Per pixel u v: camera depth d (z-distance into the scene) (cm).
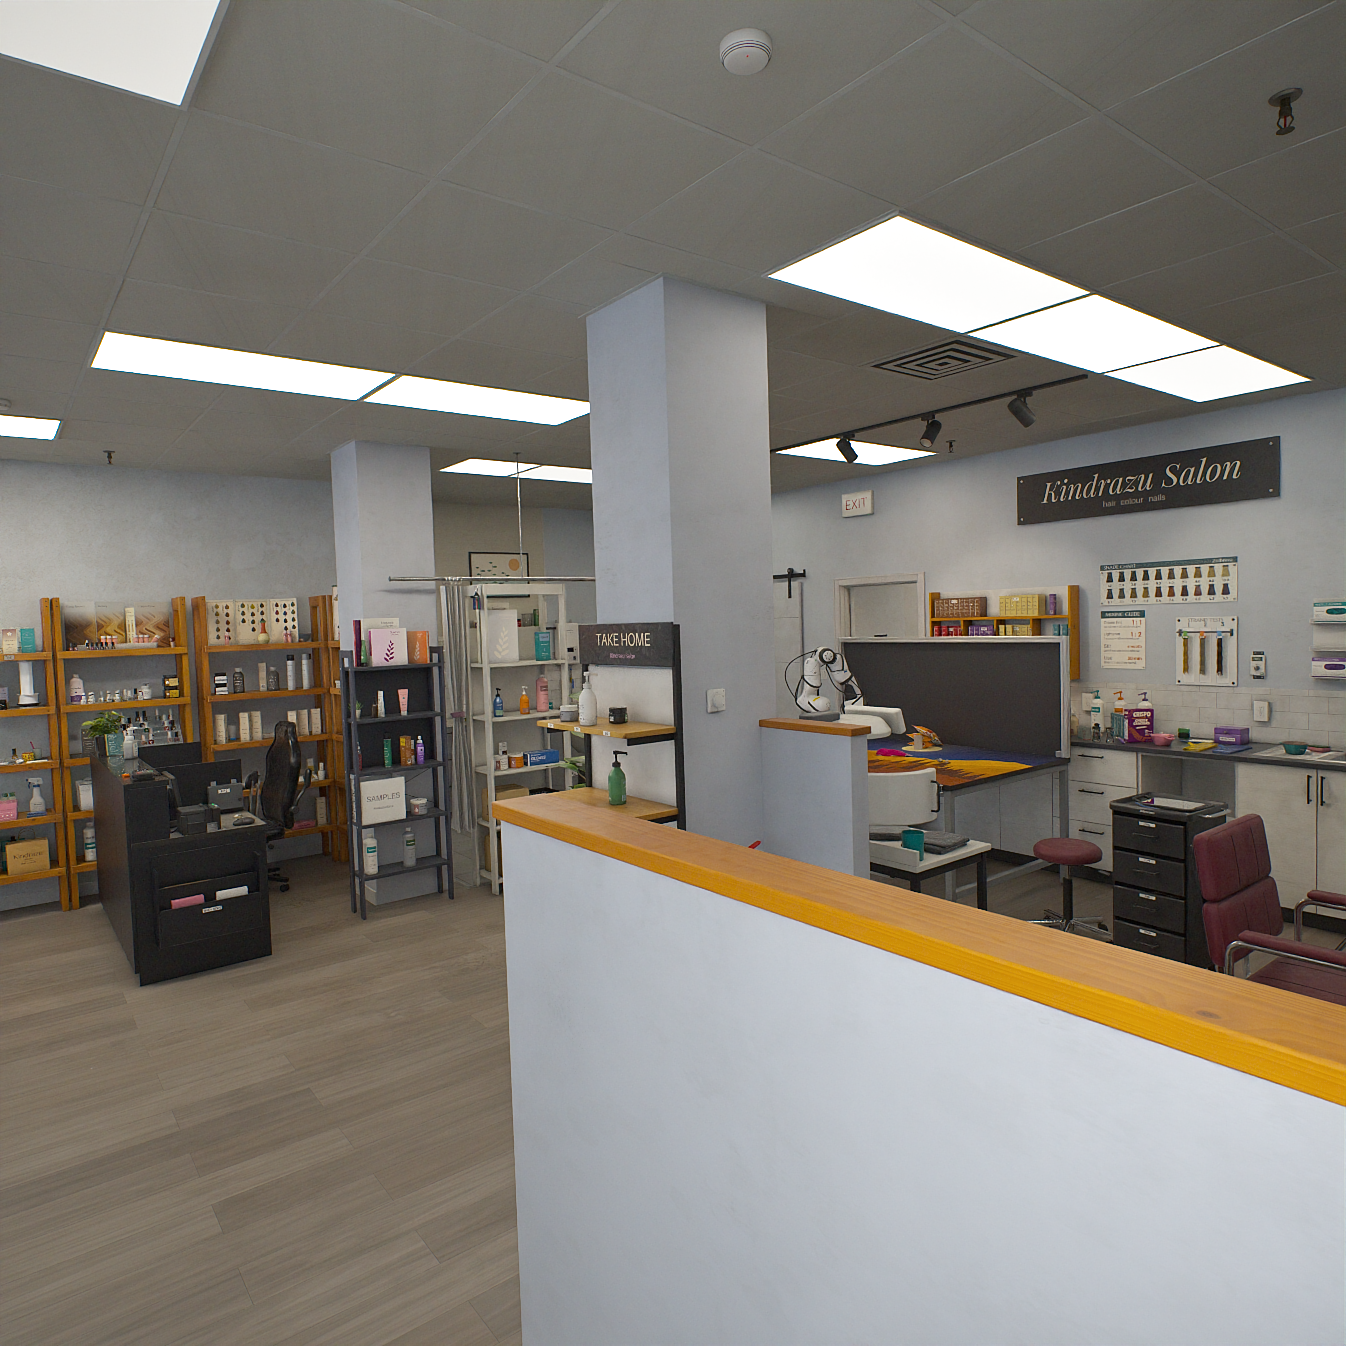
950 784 495.4
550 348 391.2
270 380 423.6
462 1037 390.5
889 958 86.1
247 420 505.8
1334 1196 58.2
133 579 638.9
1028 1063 75.0
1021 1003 75.2
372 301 328.3
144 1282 248.5
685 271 309.5
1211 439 565.0
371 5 172.7
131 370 400.6
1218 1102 63.4
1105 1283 70.8
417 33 181.2
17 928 557.8
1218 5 180.5
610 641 341.1
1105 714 627.1
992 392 495.9
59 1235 269.3
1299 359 448.1
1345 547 513.1
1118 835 433.1
